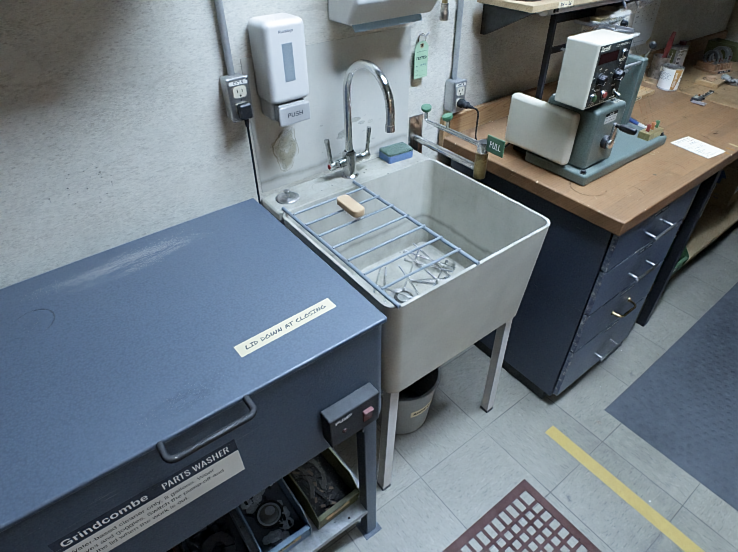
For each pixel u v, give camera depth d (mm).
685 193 1476
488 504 1532
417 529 1475
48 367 798
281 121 1179
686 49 2204
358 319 880
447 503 1538
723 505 1499
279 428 862
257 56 1113
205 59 1091
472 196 1456
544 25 1740
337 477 1415
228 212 1173
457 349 1325
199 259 1028
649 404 1810
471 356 2019
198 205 1272
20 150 957
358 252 1553
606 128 1352
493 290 1252
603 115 1303
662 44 2356
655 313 2197
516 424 1760
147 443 687
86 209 1100
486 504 1532
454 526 1480
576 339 1570
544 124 1397
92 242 1148
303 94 1184
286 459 930
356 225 1492
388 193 1512
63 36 904
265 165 1332
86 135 1020
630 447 1674
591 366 1851
